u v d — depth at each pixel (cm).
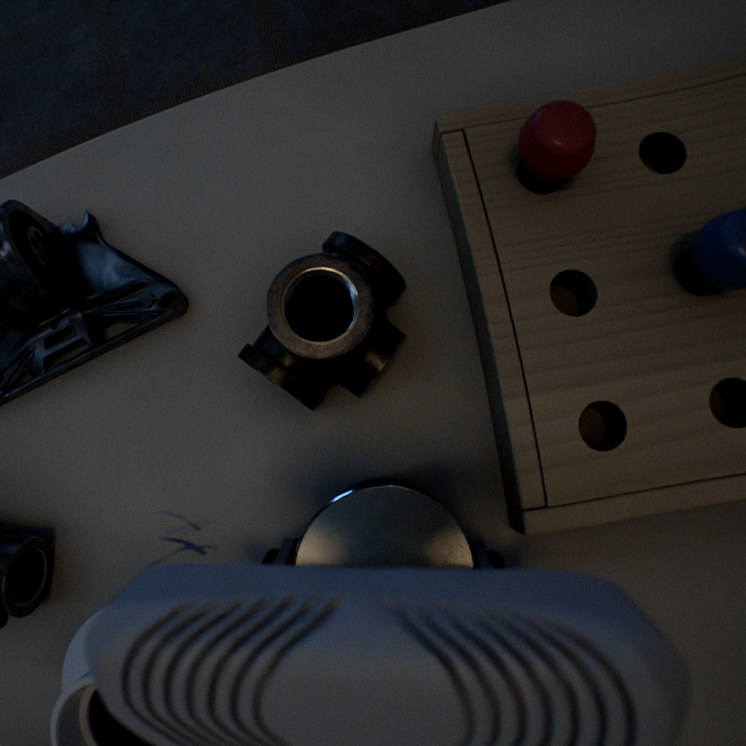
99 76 95.1
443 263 27.7
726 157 22.5
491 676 6.5
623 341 22.5
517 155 24.5
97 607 29.0
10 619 30.0
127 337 30.0
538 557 24.9
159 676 7.5
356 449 27.4
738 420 22.0
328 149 29.8
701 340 21.7
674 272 22.3
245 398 28.9
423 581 8.0
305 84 30.7
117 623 7.8
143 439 29.7
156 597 8.1
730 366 21.4
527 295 23.6
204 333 29.8
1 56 101.3
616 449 22.0
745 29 26.0
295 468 27.9
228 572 8.8
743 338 21.4
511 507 24.7
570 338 23.0
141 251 31.3
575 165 20.7
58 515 30.2
